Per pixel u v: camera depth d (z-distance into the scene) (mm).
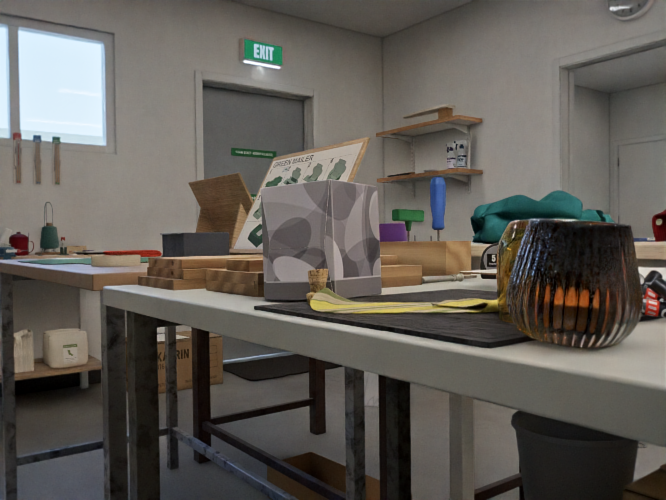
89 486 2325
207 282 945
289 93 4902
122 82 4117
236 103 4744
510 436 2845
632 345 424
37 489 2303
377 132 5452
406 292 868
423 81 5082
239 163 4763
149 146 4230
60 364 3430
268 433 2936
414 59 5160
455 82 4805
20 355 3349
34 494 2257
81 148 3994
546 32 4151
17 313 3751
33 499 2213
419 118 5128
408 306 626
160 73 4272
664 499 1142
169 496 2224
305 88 4979
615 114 7651
